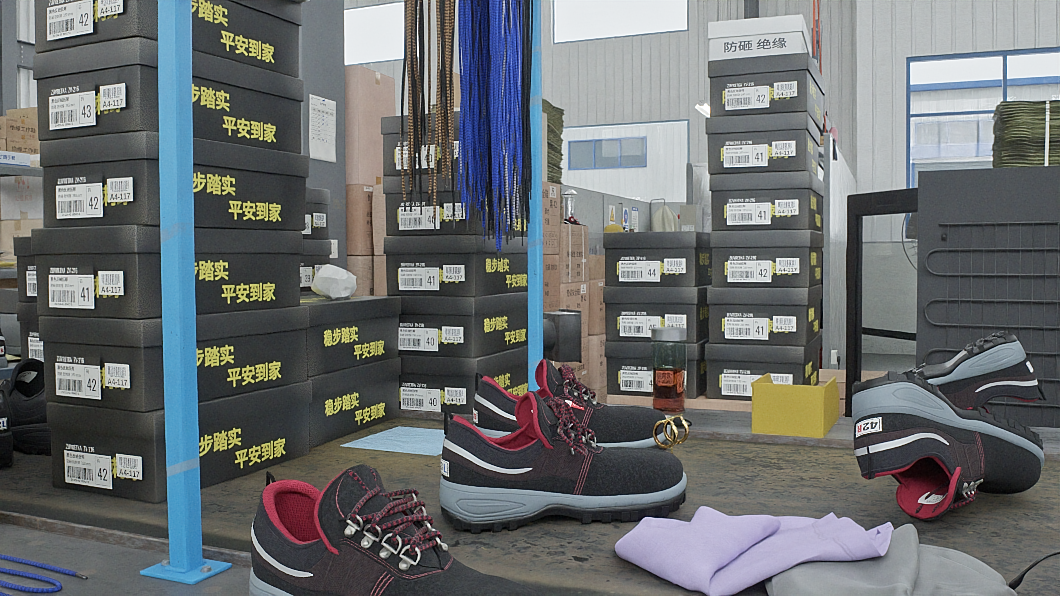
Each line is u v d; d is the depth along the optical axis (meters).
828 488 1.201
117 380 1.142
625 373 1.957
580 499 1.044
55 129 1.185
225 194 1.250
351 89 4.478
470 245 1.723
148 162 1.124
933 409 1.036
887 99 9.530
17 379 1.474
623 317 1.953
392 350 1.740
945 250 2.112
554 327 2.923
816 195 1.964
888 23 9.492
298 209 1.396
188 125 0.873
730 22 1.869
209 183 1.221
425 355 1.772
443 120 1.343
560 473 1.041
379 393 1.694
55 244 1.181
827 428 1.579
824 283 5.840
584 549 0.959
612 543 0.979
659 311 1.923
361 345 1.626
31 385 1.500
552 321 2.939
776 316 1.841
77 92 1.157
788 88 1.806
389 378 1.731
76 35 1.158
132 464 1.146
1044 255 2.011
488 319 1.791
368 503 0.691
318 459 1.396
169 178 0.863
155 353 1.145
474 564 0.914
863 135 9.639
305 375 1.415
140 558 0.928
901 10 9.436
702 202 7.357
